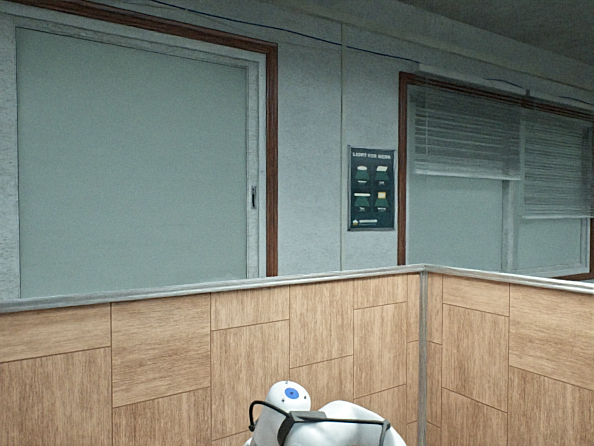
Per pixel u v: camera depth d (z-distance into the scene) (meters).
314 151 2.197
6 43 1.552
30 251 1.614
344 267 2.296
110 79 1.736
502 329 1.284
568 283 1.111
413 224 2.640
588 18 2.664
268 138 2.052
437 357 1.481
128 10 1.720
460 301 1.402
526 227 3.161
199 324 1.091
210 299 1.105
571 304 1.125
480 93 2.801
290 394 0.731
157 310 1.034
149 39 1.783
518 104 2.934
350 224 2.317
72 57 1.667
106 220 1.742
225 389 1.133
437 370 1.482
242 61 2.007
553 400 1.166
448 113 2.768
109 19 1.693
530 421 1.218
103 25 1.695
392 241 2.476
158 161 1.838
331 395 1.322
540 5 2.499
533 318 1.207
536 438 1.205
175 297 1.056
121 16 1.710
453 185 2.809
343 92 2.263
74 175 1.681
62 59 1.650
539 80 3.149
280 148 2.099
